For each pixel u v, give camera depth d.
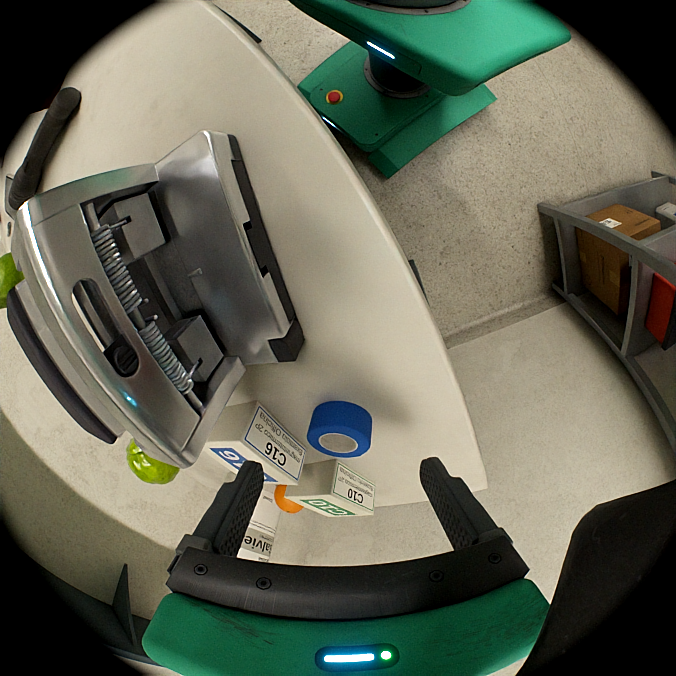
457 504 0.093
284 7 0.295
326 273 0.132
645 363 0.405
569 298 0.764
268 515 0.307
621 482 0.285
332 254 0.125
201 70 0.060
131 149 0.086
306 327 0.155
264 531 0.286
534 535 0.370
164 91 0.064
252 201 0.106
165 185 0.083
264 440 0.200
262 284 0.113
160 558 0.300
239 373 0.133
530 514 0.421
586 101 0.312
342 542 0.646
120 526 0.267
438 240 0.901
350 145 0.723
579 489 0.372
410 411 0.192
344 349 0.162
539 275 0.888
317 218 0.114
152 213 0.085
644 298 0.327
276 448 0.209
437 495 0.110
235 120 0.083
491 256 0.894
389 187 0.806
